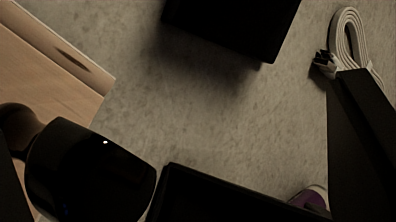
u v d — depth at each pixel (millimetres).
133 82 291
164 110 313
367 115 85
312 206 381
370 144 81
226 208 317
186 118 327
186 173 326
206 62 328
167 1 293
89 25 263
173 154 326
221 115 350
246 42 333
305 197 424
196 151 340
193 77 323
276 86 385
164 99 311
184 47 312
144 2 284
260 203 318
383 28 488
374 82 94
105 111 282
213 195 319
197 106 332
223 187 322
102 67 274
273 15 341
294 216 314
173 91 314
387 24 493
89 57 267
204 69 328
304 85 411
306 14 392
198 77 326
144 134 306
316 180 460
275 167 409
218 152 356
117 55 279
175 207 322
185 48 313
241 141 371
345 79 96
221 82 342
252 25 331
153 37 294
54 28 249
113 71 280
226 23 315
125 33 280
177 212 322
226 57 340
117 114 289
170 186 327
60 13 249
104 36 271
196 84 326
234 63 347
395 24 506
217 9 306
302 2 385
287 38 382
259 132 383
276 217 312
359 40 445
